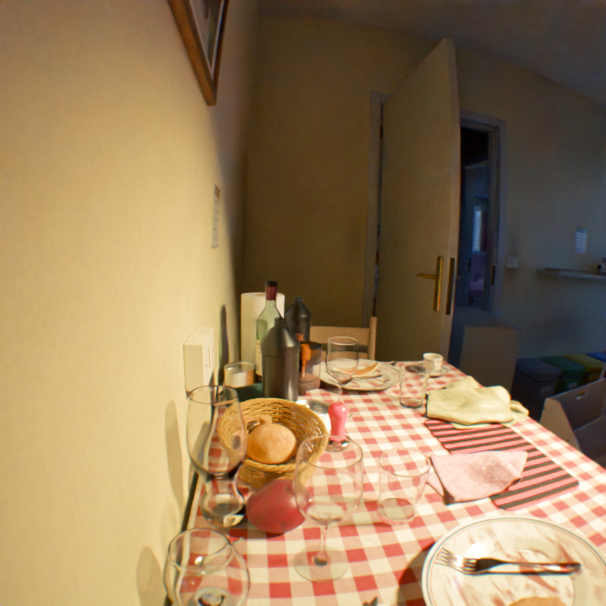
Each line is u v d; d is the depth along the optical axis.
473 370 1.891
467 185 3.616
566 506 0.432
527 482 0.515
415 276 1.731
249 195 2.171
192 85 0.466
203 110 0.577
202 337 0.570
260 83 2.062
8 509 0.108
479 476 0.541
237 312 1.796
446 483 0.538
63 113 0.156
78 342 0.203
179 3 0.282
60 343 0.179
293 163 2.171
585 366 2.263
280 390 0.754
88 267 0.216
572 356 2.519
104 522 0.209
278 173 2.171
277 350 0.738
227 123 0.951
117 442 0.258
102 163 0.221
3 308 0.125
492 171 2.396
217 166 0.827
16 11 0.086
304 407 0.692
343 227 2.270
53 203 0.164
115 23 0.186
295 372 0.767
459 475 0.559
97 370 0.230
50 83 0.135
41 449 0.148
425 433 0.727
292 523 0.416
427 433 0.727
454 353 2.023
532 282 2.503
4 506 0.106
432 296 1.545
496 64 2.205
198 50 0.397
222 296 1.084
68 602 0.130
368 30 2.072
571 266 2.536
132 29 0.218
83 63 0.163
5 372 0.125
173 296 0.466
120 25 0.195
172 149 0.408
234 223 1.434
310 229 2.248
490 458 0.573
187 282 0.557
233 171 1.255
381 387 0.937
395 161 1.982
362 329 1.429
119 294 0.275
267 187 2.176
